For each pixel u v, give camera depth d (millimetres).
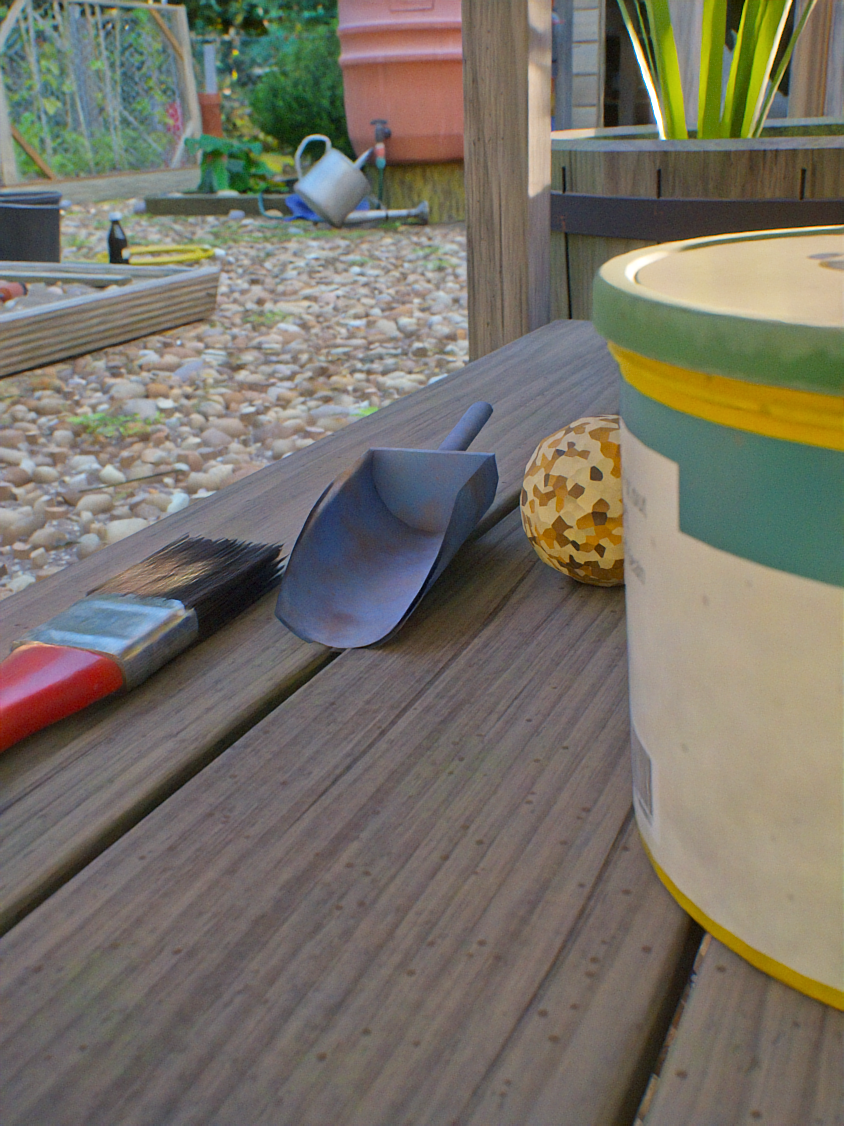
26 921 237
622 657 338
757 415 176
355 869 249
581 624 361
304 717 312
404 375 1984
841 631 177
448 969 219
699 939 242
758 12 1101
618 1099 191
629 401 212
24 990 218
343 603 377
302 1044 203
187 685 332
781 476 176
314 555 383
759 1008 207
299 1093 193
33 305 2371
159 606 349
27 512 1387
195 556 398
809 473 172
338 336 2405
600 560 363
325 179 4229
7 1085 197
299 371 2052
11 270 2784
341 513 407
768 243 259
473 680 328
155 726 311
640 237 964
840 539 172
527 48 769
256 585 386
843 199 866
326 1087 194
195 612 352
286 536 445
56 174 6359
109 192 6379
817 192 875
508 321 838
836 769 187
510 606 375
